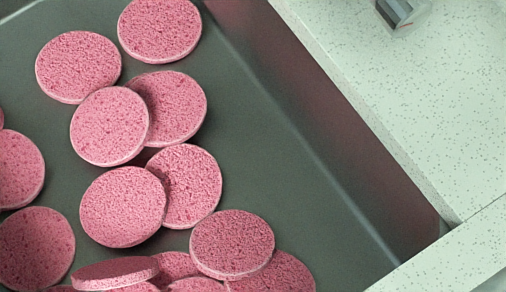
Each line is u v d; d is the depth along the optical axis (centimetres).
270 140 122.5
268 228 117.5
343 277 117.5
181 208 118.4
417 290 97.5
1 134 119.9
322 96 112.0
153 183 117.6
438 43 105.6
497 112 103.3
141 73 124.9
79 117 121.5
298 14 106.4
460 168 101.4
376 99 103.5
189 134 120.5
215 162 120.3
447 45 105.6
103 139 120.0
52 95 122.9
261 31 116.5
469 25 106.3
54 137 122.1
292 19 107.5
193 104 121.6
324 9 106.6
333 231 119.1
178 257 116.8
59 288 115.4
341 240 118.8
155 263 112.4
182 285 114.6
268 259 114.9
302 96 116.5
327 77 108.5
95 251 117.8
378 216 116.5
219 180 119.8
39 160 119.0
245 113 123.5
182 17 126.3
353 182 117.3
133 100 119.7
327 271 117.6
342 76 104.8
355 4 106.8
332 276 117.5
